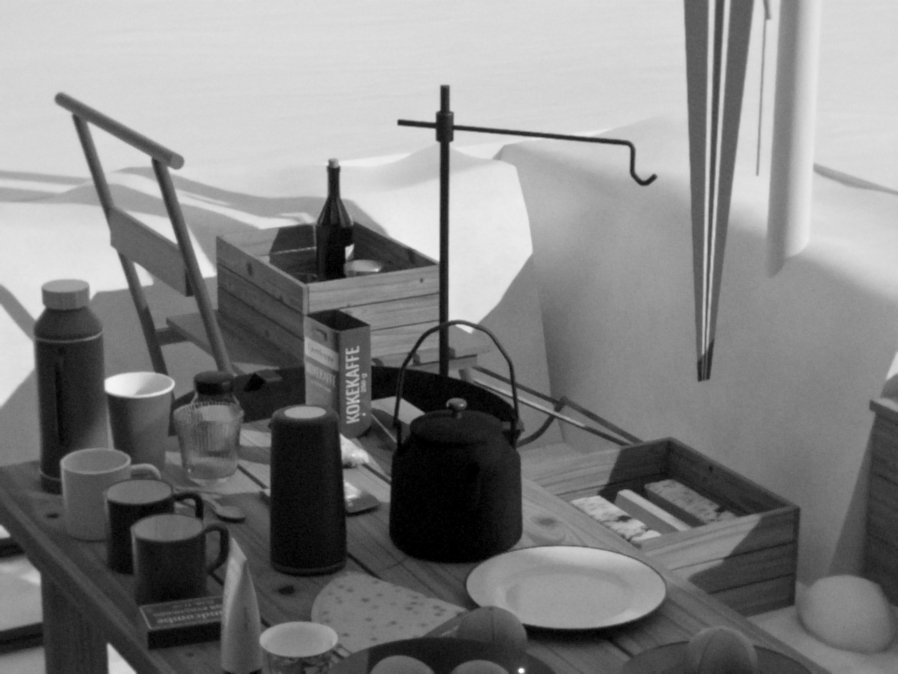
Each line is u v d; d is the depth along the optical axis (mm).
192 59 6549
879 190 4926
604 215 4945
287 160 5127
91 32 6886
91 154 4162
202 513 2512
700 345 4346
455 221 4843
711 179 4249
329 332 2840
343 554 2484
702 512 4183
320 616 2315
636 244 4816
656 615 2377
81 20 7072
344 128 5478
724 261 4557
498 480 2490
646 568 2449
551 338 5045
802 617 4030
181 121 5557
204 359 4580
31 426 4396
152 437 2735
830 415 4225
